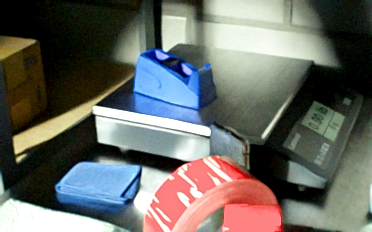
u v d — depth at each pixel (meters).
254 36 1.110
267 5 1.074
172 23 1.179
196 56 1.014
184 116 0.803
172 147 0.818
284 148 0.766
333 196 0.759
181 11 1.161
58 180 0.803
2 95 0.828
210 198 0.545
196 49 1.046
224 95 0.864
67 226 0.707
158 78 0.843
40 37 1.354
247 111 0.814
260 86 0.892
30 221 0.718
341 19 1.021
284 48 1.092
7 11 1.367
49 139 0.953
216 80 0.916
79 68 1.235
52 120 1.015
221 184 0.546
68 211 0.737
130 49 1.252
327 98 0.920
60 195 0.770
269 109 0.819
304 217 0.719
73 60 1.279
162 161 0.845
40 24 1.338
